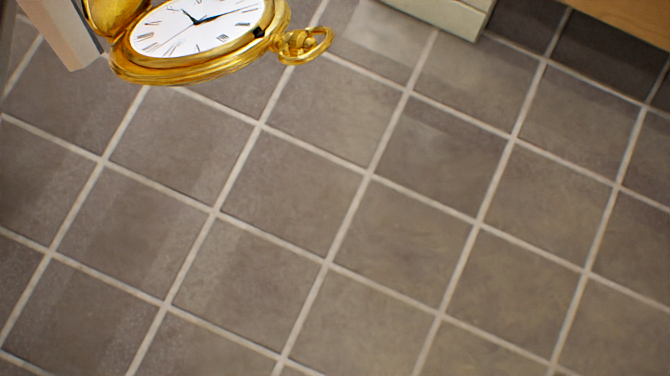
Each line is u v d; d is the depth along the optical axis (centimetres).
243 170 188.4
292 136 192.1
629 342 187.2
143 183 185.0
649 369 186.0
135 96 190.5
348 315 181.9
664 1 189.8
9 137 184.5
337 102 195.5
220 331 178.1
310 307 181.6
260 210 186.3
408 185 191.8
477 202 192.5
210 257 182.1
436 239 188.9
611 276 191.1
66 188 182.8
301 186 188.9
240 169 188.6
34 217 180.2
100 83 190.4
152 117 189.5
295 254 184.4
